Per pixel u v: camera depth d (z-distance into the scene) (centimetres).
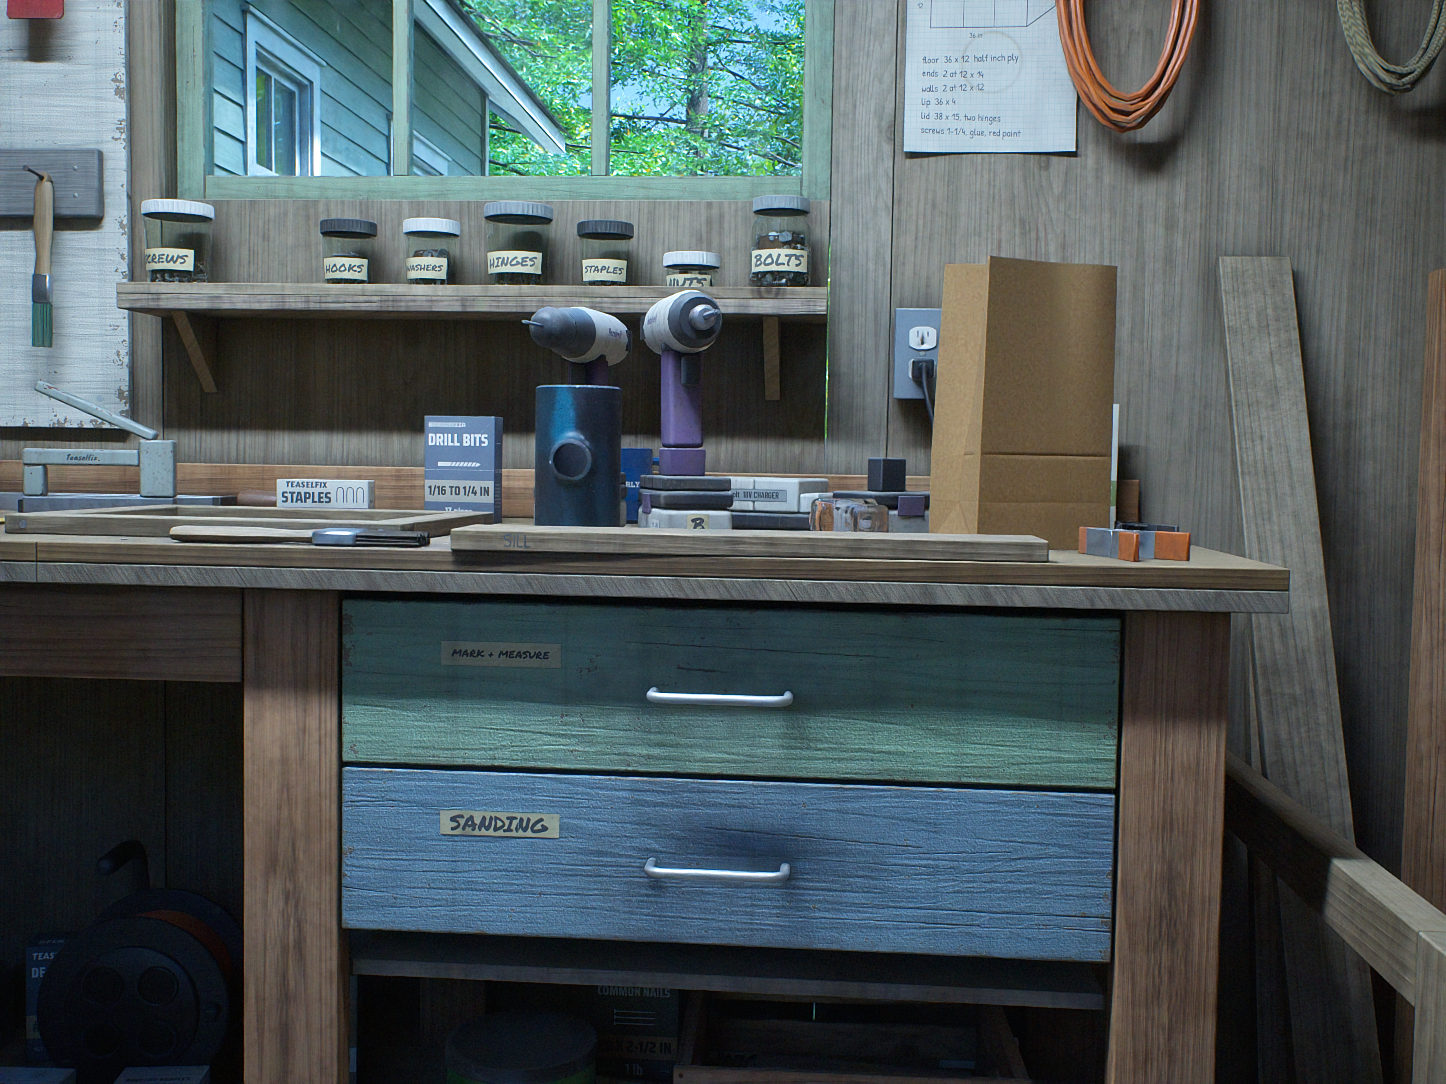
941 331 145.0
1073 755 127.1
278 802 133.6
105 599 133.9
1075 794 127.4
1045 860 127.9
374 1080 182.1
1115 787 127.1
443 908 132.9
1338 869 126.7
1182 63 177.7
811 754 129.1
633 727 130.4
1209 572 122.6
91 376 196.8
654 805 130.6
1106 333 143.4
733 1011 186.4
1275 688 165.5
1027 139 185.6
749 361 190.6
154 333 197.4
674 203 190.3
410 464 195.4
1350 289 183.6
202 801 200.7
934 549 124.7
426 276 183.8
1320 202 183.3
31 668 134.9
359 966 138.0
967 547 124.5
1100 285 143.0
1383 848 187.3
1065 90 184.8
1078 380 142.5
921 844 128.8
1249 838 154.0
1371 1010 154.7
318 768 133.1
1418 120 181.7
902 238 188.0
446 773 132.2
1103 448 143.6
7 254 196.8
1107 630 126.3
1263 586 122.3
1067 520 142.3
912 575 124.7
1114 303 143.8
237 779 200.1
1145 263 185.5
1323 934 157.1
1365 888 120.3
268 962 134.6
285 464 196.9
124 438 198.6
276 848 133.9
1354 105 182.2
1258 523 171.6
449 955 139.3
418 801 132.5
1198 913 126.9
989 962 139.8
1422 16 180.9
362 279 186.6
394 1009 200.1
